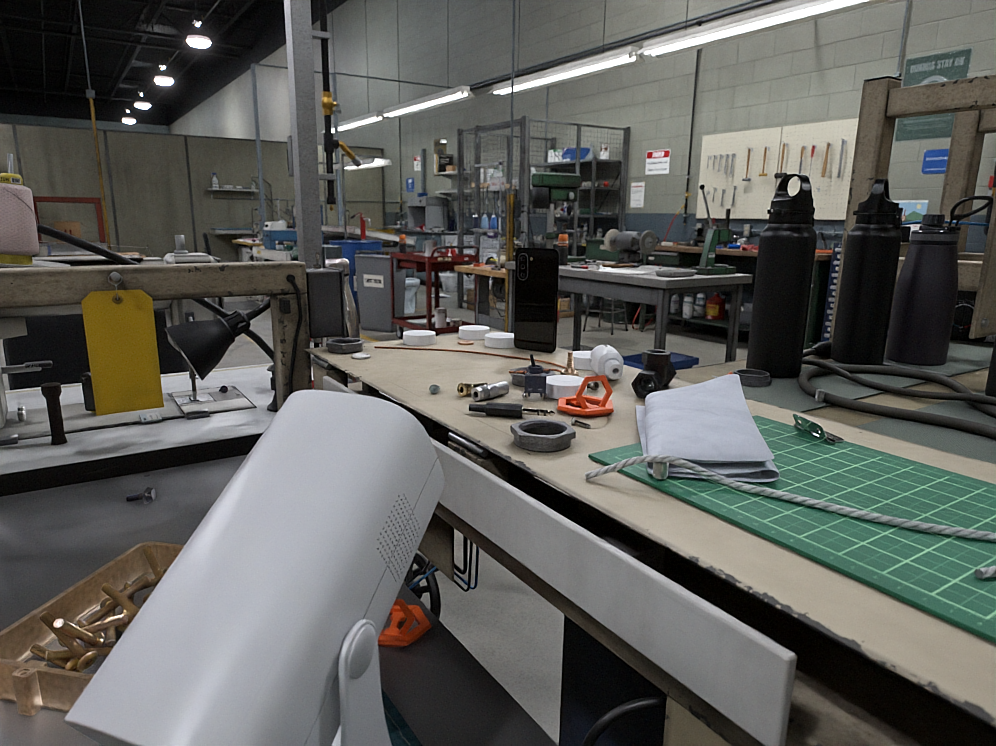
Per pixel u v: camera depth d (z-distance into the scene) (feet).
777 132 20.520
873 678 1.330
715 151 22.486
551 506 2.101
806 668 1.357
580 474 1.705
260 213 30.812
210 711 0.988
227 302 29.282
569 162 26.622
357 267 22.461
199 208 39.182
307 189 6.630
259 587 1.117
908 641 1.044
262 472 1.301
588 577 1.478
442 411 2.239
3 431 3.434
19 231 2.847
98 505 2.761
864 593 1.177
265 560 1.152
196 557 1.186
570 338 21.779
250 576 1.134
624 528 1.958
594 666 3.568
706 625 1.204
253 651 1.049
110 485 2.964
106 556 2.354
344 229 26.518
